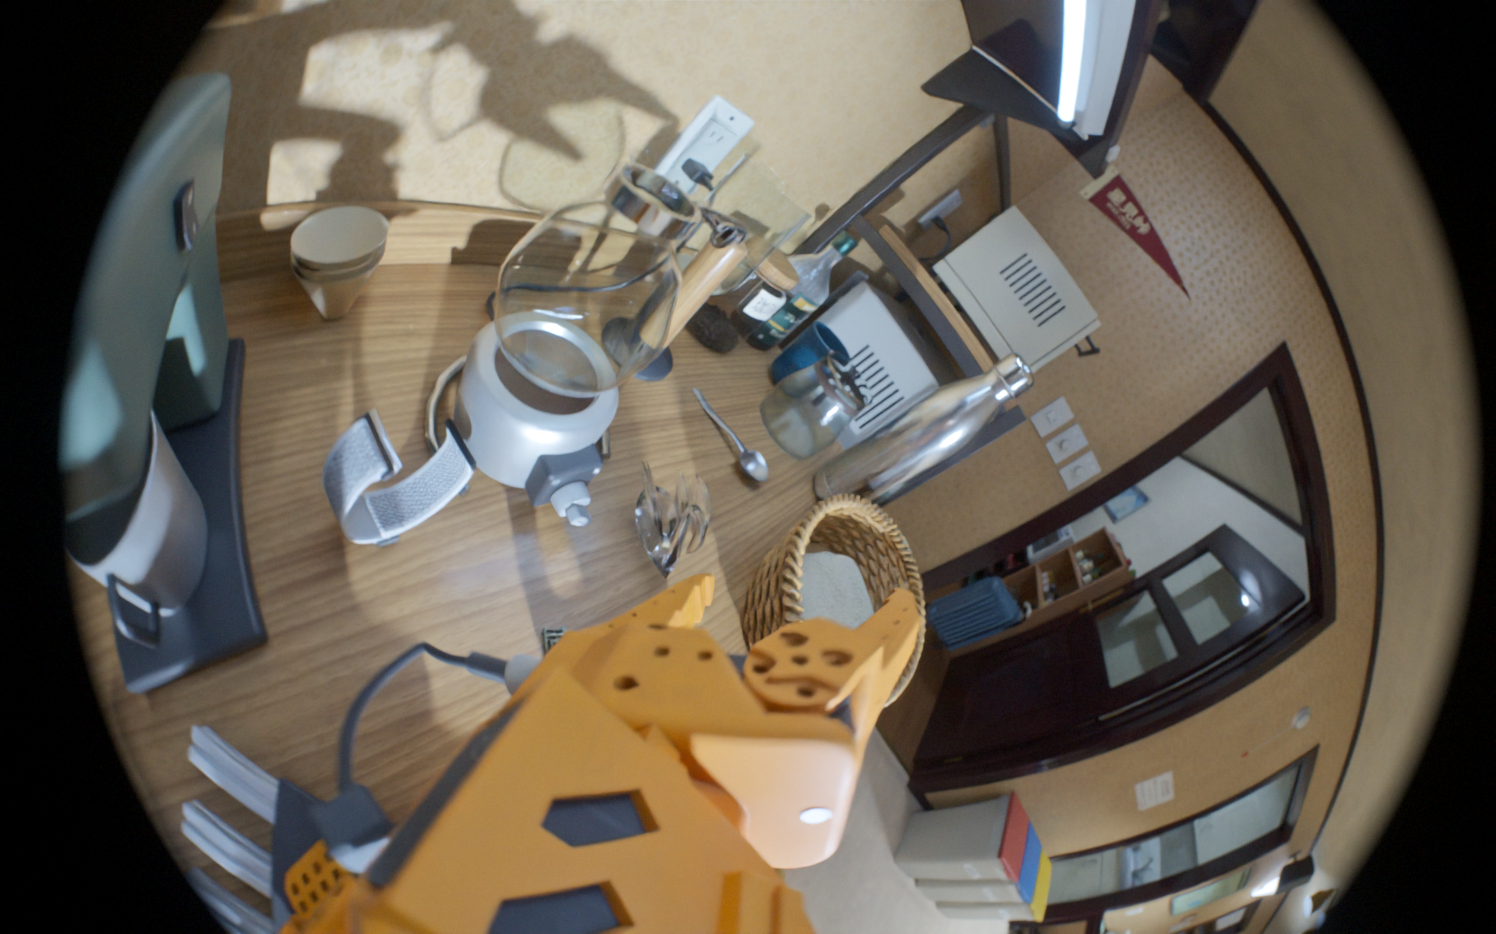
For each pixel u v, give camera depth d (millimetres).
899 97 389
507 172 253
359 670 123
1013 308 595
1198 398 718
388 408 198
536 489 234
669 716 52
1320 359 389
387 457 127
